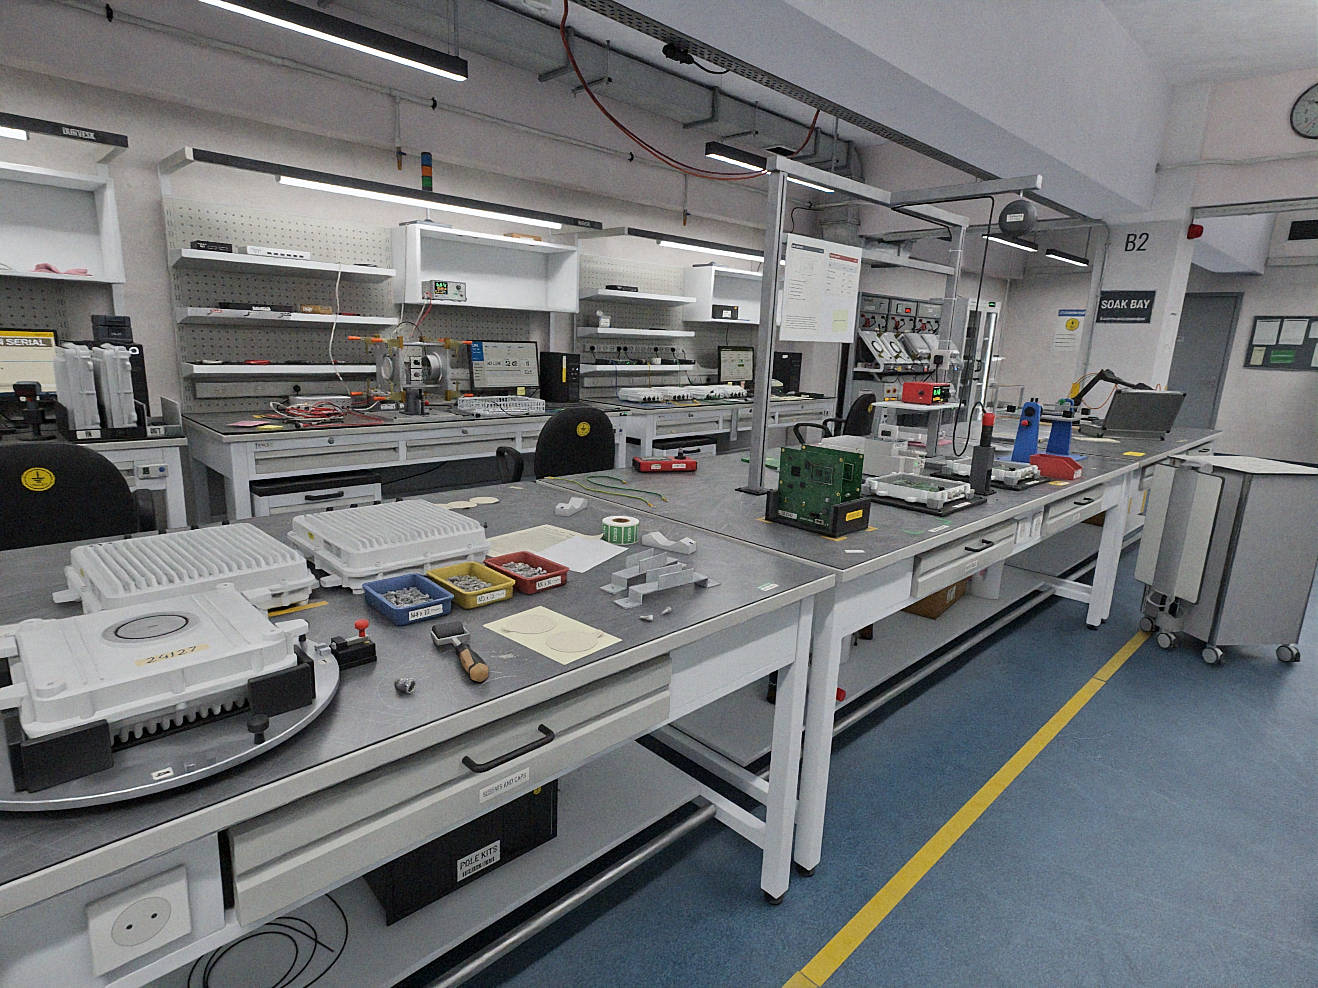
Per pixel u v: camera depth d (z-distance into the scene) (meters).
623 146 5.229
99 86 3.312
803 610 1.589
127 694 0.791
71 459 2.271
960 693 2.862
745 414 5.648
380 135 4.045
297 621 0.954
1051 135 3.663
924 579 1.987
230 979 1.304
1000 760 2.414
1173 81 4.857
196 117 3.576
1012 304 10.992
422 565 1.438
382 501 2.067
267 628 0.924
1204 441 4.488
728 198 6.092
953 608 3.252
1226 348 9.254
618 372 5.626
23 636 0.878
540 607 1.329
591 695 1.155
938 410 3.229
